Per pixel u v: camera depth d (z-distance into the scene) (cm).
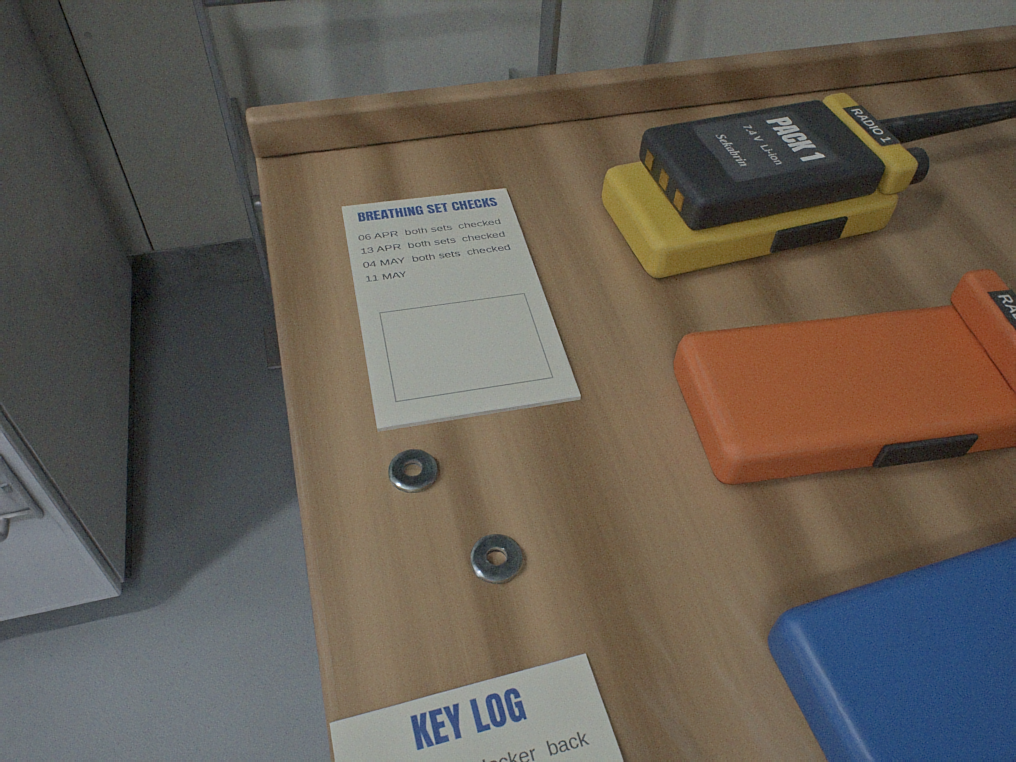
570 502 29.1
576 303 35.3
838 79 46.3
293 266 36.1
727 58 44.3
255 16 112.7
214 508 117.1
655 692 25.0
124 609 107.2
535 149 42.2
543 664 25.4
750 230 35.8
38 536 88.7
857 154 36.2
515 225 38.1
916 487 30.1
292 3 112.7
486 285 35.5
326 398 31.6
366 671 25.1
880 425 29.0
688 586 27.3
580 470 30.0
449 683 24.9
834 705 22.9
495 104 41.8
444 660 25.4
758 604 27.0
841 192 36.1
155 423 125.9
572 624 26.3
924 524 29.1
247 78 118.9
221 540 114.0
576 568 27.5
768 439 28.4
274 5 112.3
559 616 26.4
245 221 136.9
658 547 28.1
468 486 29.3
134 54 112.3
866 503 29.6
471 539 28.0
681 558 27.9
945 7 73.3
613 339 34.1
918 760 21.9
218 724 98.7
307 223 37.9
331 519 28.3
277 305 34.7
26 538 88.4
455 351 33.0
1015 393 30.2
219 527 115.2
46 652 103.2
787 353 30.9
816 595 27.2
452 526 28.3
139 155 123.4
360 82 123.9
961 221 39.9
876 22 82.0
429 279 35.6
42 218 96.7
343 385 32.0
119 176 125.1
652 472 30.0
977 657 23.8
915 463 30.8
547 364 32.8
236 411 127.9
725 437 28.6
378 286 35.2
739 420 28.8
